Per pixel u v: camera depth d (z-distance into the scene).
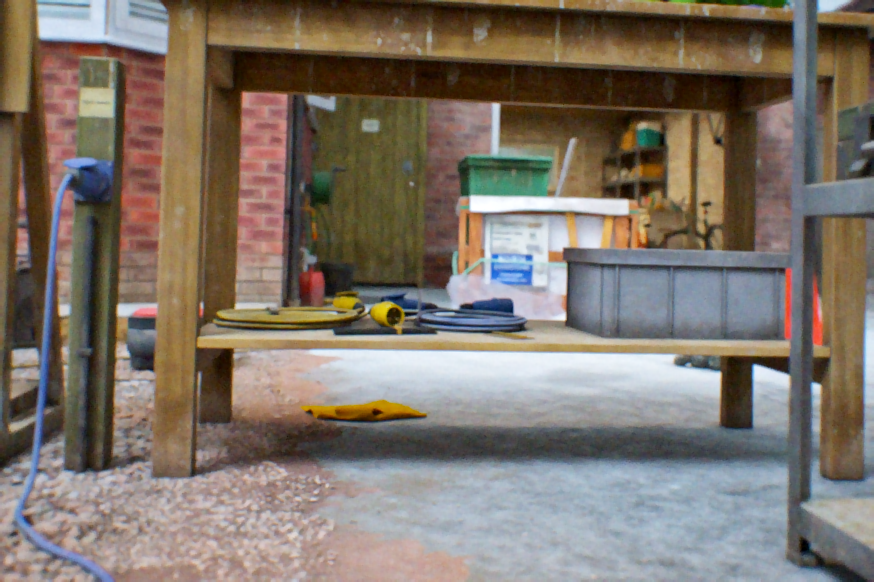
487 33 1.725
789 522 1.306
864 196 1.142
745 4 29.504
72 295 1.694
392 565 1.233
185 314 1.645
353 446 1.952
